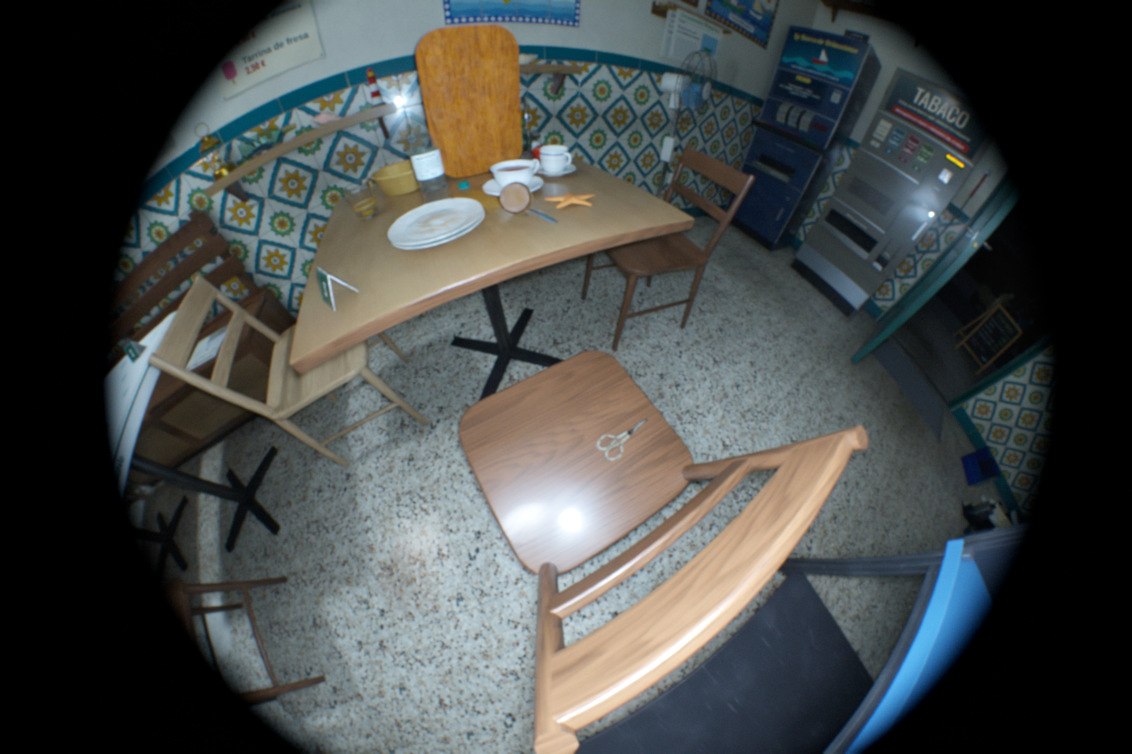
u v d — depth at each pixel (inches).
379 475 33.28
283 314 35.88
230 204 19.05
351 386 41.08
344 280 14.14
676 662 4.08
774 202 66.71
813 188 57.45
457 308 52.71
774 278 67.46
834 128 38.81
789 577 20.79
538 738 2.78
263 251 27.91
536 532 16.93
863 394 45.95
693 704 13.93
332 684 14.61
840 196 48.23
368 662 18.18
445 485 33.79
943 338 66.86
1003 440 26.38
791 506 6.67
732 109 51.75
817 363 50.09
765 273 68.34
